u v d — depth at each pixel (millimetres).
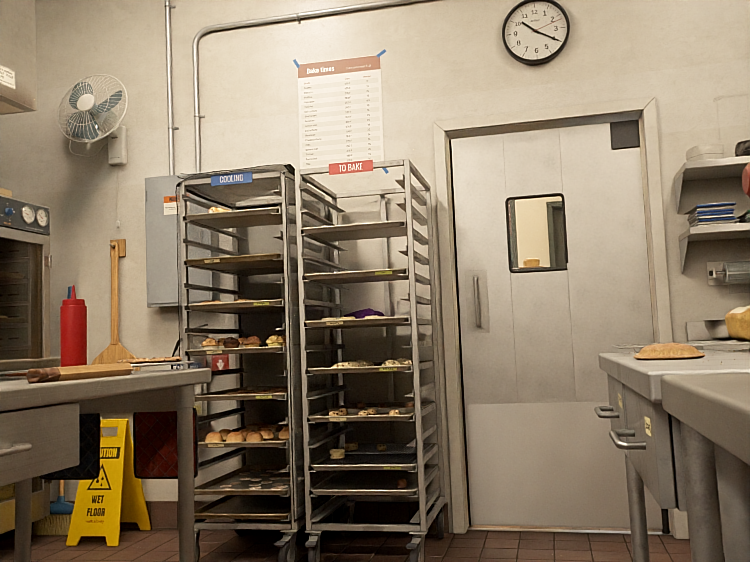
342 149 4004
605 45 3734
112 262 4208
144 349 4186
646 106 3655
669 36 3669
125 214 4273
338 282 3459
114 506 3827
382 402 3818
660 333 3566
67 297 4274
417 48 3952
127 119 4314
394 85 3967
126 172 4291
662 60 3668
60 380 1506
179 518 1989
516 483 3741
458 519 3716
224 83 4192
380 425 3853
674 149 3625
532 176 3833
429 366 3593
